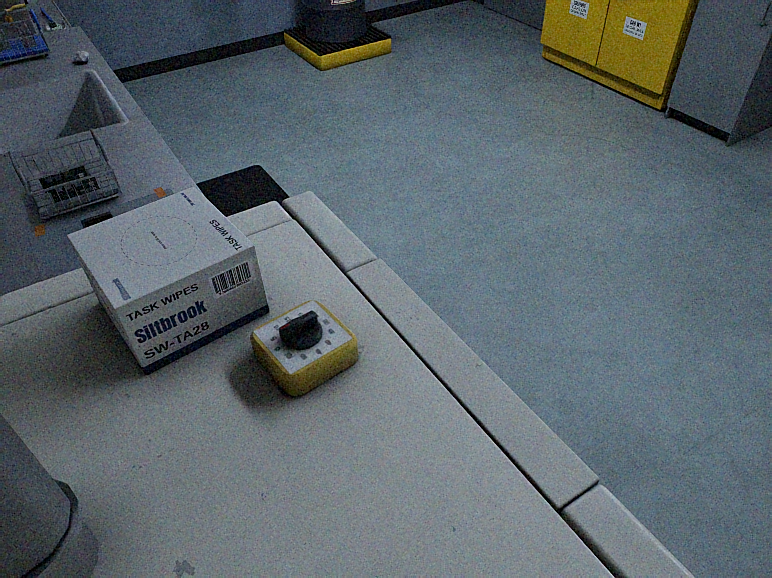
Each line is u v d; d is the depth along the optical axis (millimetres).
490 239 2856
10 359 514
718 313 2457
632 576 371
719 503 1848
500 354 2317
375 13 5096
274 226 649
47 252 1396
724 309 2473
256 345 488
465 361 504
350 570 376
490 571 373
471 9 5339
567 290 2579
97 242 503
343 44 4442
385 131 3681
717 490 1880
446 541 388
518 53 4559
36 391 487
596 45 3945
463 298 2556
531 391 2182
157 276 468
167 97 4111
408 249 2813
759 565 1707
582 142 3528
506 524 396
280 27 4718
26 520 313
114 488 421
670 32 3470
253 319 541
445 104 3939
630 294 2552
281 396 478
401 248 2820
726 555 1730
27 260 1379
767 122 3555
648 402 2135
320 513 404
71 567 357
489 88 4108
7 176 1657
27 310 559
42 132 2218
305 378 466
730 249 2762
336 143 3582
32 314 557
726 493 1872
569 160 3379
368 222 2980
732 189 3128
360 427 455
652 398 2147
